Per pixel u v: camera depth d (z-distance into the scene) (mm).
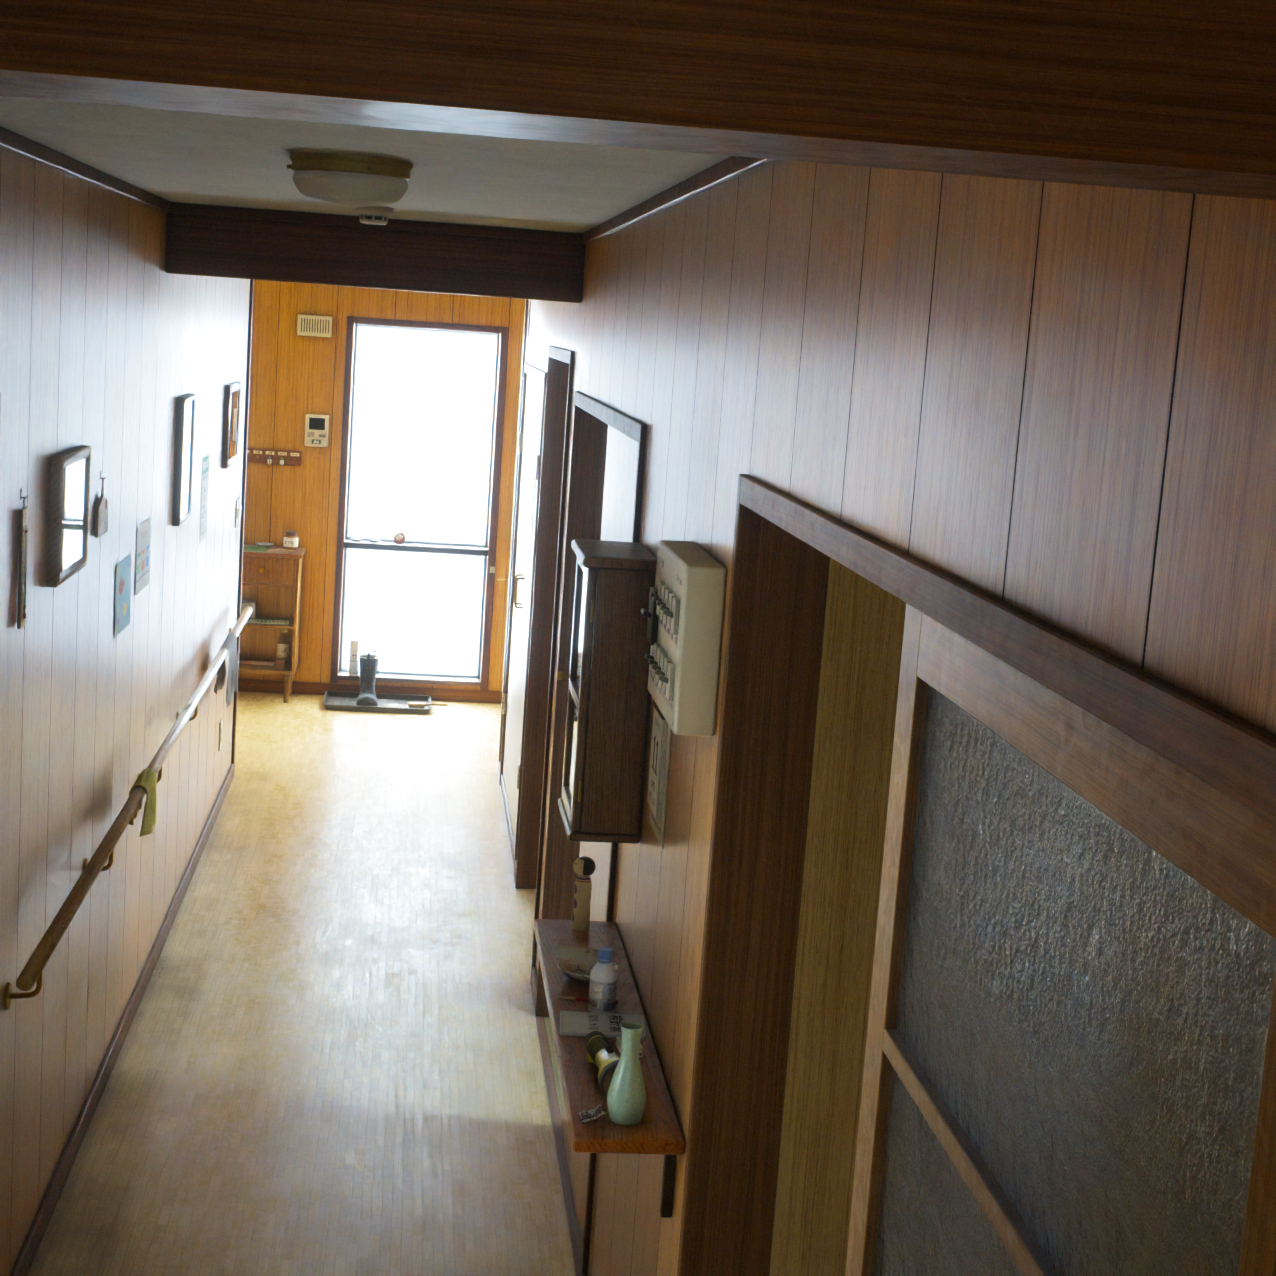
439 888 7636
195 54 658
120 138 3627
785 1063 2999
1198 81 696
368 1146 5232
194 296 6732
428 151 3432
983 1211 1606
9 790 3994
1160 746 1219
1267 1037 1104
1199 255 1231
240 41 659
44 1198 4644
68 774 4692
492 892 7632
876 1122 1976
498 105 674
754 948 2965
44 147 3943
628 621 3833
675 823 3430
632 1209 3737
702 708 3033
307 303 10942
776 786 2929
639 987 3807
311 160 3645
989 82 688
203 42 658
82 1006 5092
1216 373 1195
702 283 3446
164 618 6372
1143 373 1316
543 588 7531
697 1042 2980
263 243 5961
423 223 5991
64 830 4677
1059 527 1470
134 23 654
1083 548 1415
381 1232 4748
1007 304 1632
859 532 2096
